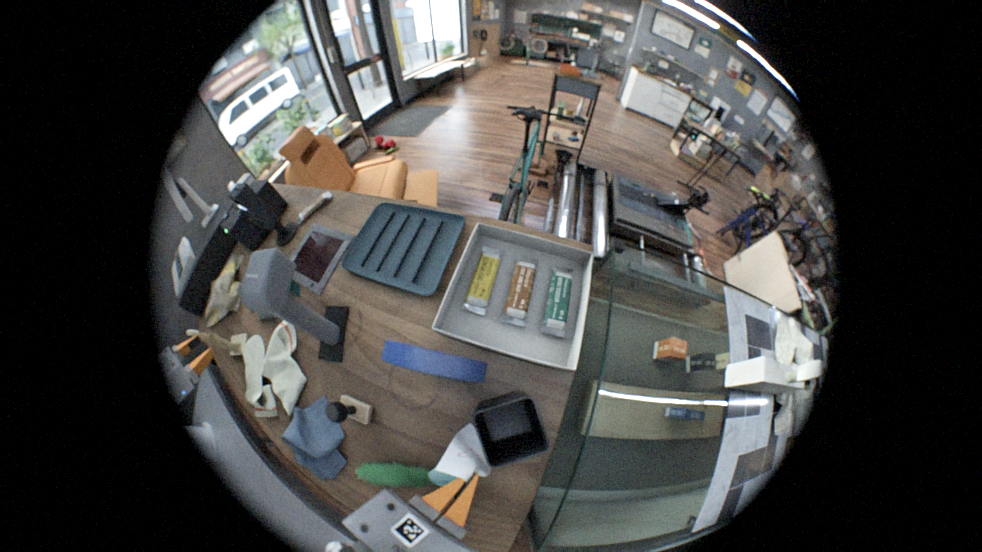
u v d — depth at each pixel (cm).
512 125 241.3
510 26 465.8
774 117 139.9
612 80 454.0
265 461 18.6
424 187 150.6
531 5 375.5
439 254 39.2
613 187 170.5
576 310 34.4
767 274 91.4
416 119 256.8
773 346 23.0
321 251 39.7
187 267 24.3
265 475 16.2
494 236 40.0
